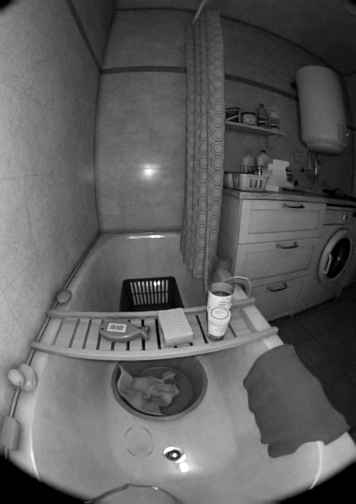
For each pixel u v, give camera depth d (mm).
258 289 948
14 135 298
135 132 1111
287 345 374
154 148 1169
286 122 1245
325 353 761
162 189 1266
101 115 1024
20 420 108
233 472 172
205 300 945
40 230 491
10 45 108
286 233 869
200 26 531
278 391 285
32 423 122
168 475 184
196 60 661
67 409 272
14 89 225
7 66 151
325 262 1000
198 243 857
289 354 350
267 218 829
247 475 133
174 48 925
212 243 786
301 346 879
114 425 384
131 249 1268
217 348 401
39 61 265
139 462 233
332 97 802
